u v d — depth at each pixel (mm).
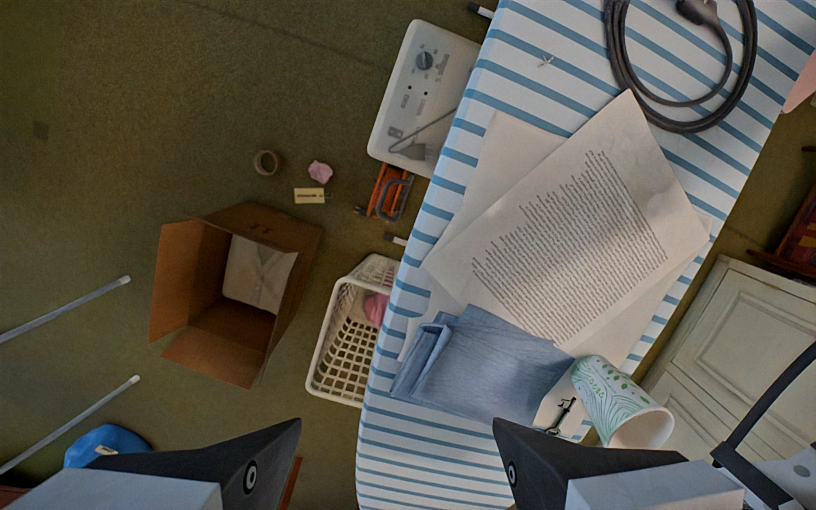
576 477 69
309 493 1661
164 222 1185
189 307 975
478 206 333
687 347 1314
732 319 1156
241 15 990
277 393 1441
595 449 83
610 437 293
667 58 296
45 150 1073
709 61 297
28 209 1136
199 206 1174
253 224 981
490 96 303
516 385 381
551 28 286
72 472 57
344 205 1199
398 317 368
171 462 68
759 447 914
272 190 1171
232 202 1176
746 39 288
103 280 1244
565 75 299
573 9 281
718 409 1088
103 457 66
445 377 370
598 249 353
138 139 1087
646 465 71
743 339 1088
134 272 1239
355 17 1014
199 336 983
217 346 983
